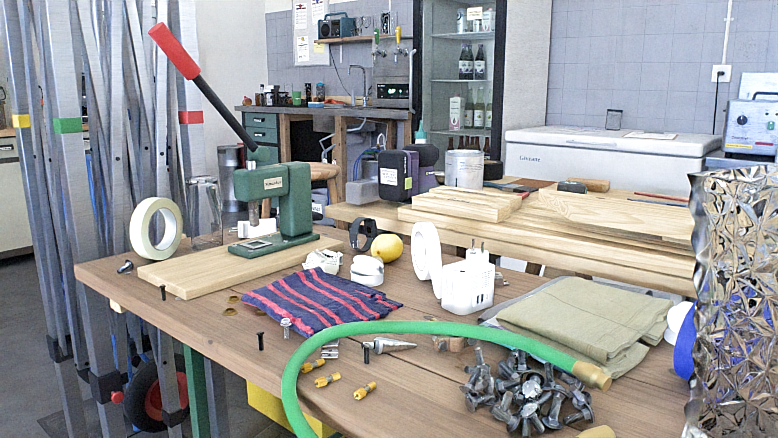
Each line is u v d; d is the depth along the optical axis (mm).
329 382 584
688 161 2283
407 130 3334
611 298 736
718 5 2658
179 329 726
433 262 841
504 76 2869
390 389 571
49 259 1216
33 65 1121
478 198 1147
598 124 3178
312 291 799
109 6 1115
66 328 1316
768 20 2532
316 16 4476
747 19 2589
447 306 770
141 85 1125
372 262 866
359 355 644
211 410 1395
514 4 2828
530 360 630
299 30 4638
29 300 2749
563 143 2629
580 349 600
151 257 961
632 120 3048
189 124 1203
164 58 1139
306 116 4243
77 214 1046
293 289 806
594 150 2540
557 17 3210
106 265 960
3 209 3160
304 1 4534
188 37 1166
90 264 965
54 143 1073
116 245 1124
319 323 692
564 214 966
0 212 3150
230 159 4593
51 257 1217
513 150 2814
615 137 2487
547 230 979
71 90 1001
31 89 1097
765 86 2311
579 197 1002
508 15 2797
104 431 1177
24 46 1074
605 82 3104
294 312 709
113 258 999
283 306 728
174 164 1295
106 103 1075
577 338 612
